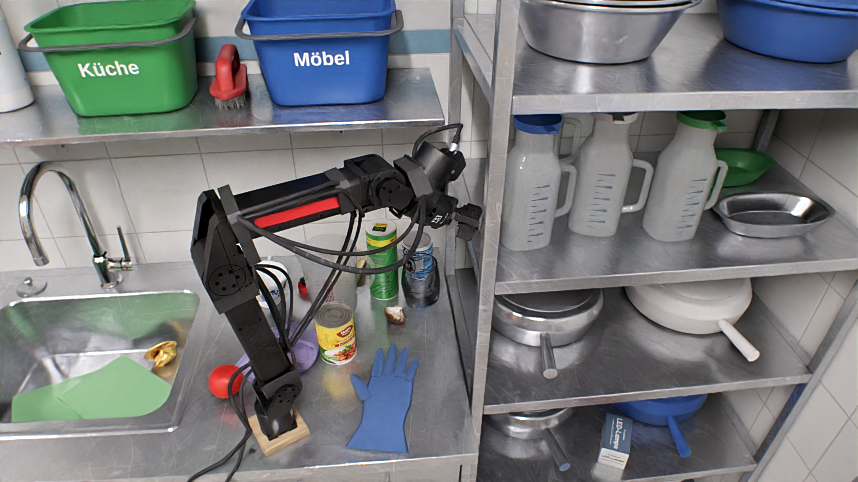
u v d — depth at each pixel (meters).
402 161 0.847
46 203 1.250
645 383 1.160
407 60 1.148
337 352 1.089
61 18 0.953
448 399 1.042
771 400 1.377
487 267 0.905
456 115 1.200
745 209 1.098
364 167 0.811
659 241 1.024
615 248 1.006
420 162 0.842
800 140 1.233
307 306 1.248
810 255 0.990
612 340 1.262
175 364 1.328
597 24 0.784
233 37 1.085
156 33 0.869
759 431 1.428
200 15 1.055
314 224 1.357
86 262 1.354
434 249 1.423
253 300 0.785
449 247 1.403
